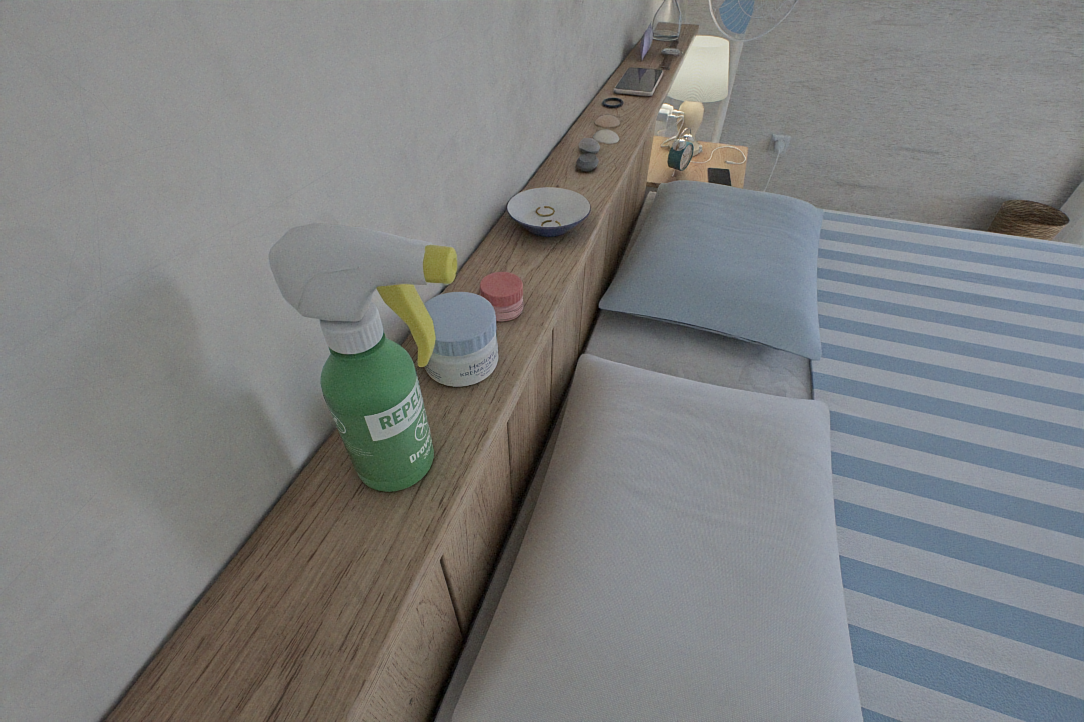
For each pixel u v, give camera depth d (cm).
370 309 28.7
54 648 24.0
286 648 29.1
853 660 67.3
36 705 23.8
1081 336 112.1
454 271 25.3
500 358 45.8
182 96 23.8
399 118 40.0
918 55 194.9
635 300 111.0
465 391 43.0
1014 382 102.5
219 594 31.2
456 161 50.6
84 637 25.3
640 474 73.3
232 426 31.0
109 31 20.5
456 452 38.6
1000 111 198.0
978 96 197.2
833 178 231.9
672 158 168.4
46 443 21.7
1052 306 119.5
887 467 88.4
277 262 25.0
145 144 22.7
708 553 65.2
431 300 43.1
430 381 43.8
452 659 70.2
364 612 30.4
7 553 21.3
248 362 31.1
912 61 196.6
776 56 209.2
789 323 102.8
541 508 75.3
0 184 18.4
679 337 114.3
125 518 25.8
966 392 100.6
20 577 21.9
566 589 62.2
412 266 24.3
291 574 32.1
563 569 64.1
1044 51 183.4
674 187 141.0
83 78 20.0
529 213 62.8
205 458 29.7
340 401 29.6
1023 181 210.1
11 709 22.8
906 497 84.3
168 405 26.7
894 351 109.0
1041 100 192.2
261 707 27.1
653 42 123.0
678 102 232.1
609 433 78.8
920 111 205.9
